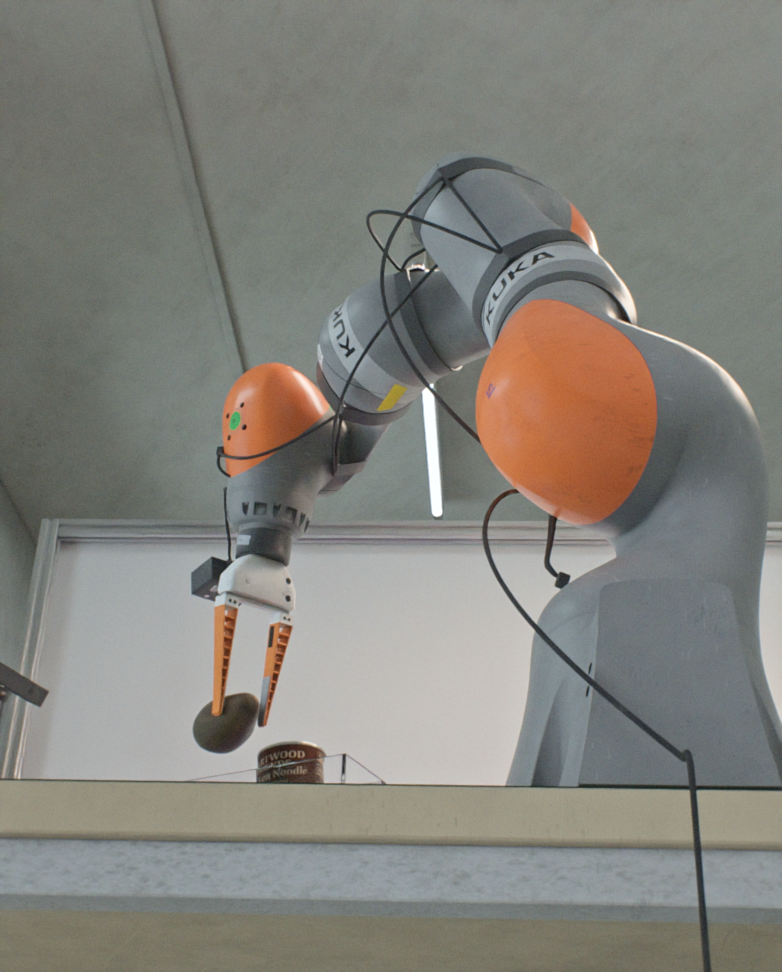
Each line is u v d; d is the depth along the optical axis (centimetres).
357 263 367.8
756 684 107.4
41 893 94.4
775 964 115.2
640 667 100.2
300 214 353.8
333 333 168.9
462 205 149.5
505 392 119.5
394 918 108.4
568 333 121.0
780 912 92.5
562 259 139.7
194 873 94.5
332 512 466.3
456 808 94.9
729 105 321.0
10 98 326.0
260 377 180.1
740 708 98.3
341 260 367.0
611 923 107.7
